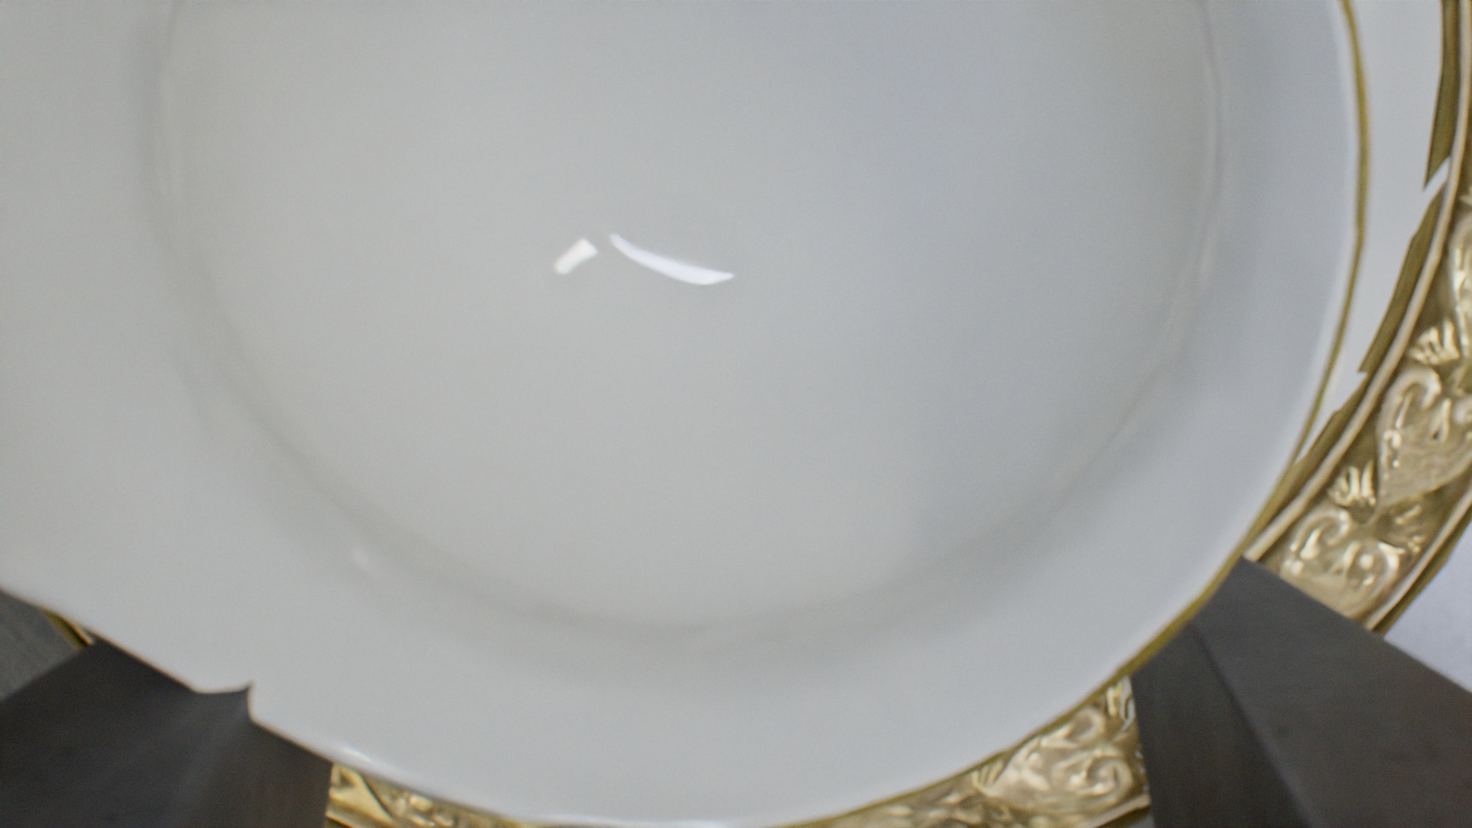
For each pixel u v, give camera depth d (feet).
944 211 0.502
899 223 0.507
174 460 0.335
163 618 0.320
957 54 0.497
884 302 0.502
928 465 0.453
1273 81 0.330
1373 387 0.498
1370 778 0.302
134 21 0.326
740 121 0.503
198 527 0.334
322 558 0.353
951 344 0.479
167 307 0.346
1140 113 0.440
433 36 0.482
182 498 0.334
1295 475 0.506
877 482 0.457
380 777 0.333
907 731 0.349
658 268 0.508
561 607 0.407
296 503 0.359
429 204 0.482
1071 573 0.354
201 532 0.334
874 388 0.483
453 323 0.471
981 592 0.368
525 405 0.469
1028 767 0.509
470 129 0.493
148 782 0.286
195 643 0.323
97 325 0.326
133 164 0.335
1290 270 0.333
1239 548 0.334
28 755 0.291
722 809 0.343
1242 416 0.339
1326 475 0.502
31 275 0.313
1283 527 0.505
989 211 0.493
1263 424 0.335
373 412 0.432
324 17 0.441
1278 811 0.303
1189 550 0.339
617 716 0.355
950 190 0.502
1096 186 0.456
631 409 0.483
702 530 0.451
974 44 0.494
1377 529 0.495
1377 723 0.323
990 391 0.459
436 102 0.486
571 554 0.433
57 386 0.317
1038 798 0.506
